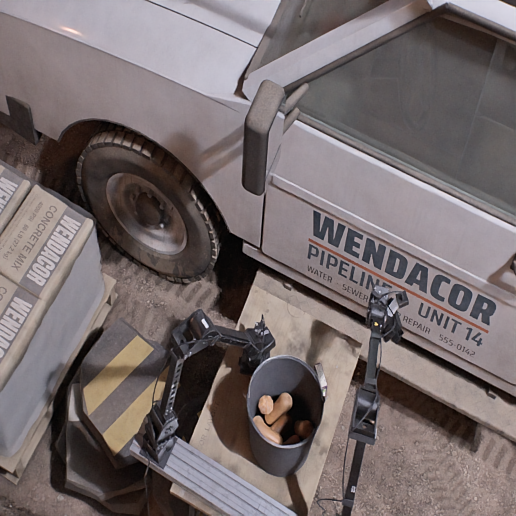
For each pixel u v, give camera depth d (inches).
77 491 156.93
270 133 120.12
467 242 134.65
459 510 166.55
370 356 122.70
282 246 156.63
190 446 132.63
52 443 166.68
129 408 157.78
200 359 176.46
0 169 164.17
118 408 157.67
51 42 149.31
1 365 146.92
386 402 175.20
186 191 159.81
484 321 144.89
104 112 155.20
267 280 166.92
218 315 181.14
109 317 179.17
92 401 157.89
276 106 120.78
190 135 148.46
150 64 142.44
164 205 169.45
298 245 154.31
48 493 162.46
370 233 143.12
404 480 168.36
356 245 147.04
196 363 176.02
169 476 130.80
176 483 131.19
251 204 153.15
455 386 159.89
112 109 153.60
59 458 165.51
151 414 127.22
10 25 151.40
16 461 159.59
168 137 151.54
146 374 160.96
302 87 130.09
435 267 141.70
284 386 135.31
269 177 128.33
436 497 167.33
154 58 142.20
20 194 162.20
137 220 176.68
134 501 158.69
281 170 143.32
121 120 154.46
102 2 145.46
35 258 156.35
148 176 161.60
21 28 150.56
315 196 143.36
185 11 143.11
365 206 139.77
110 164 164.57
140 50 142.82
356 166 134.78
